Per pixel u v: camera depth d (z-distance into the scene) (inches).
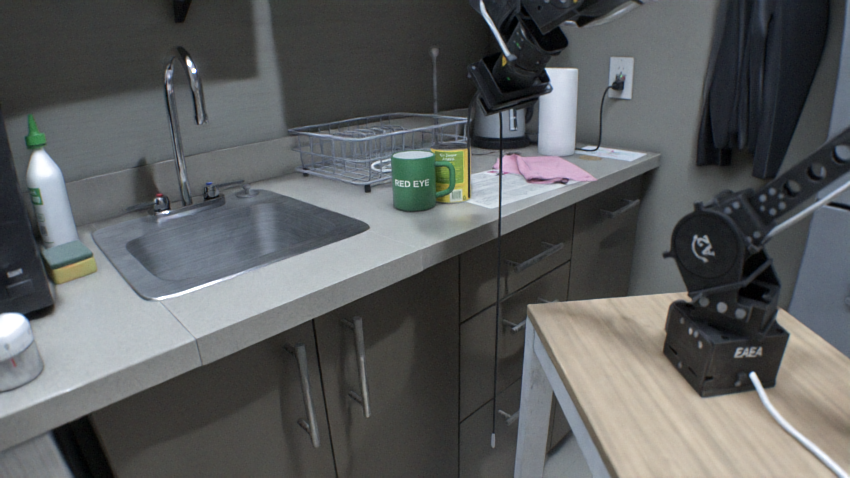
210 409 23.51
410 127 58.06
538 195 38.40
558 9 20.18
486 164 48.97
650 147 53.58
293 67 46.38
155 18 36.50
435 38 57.97
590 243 48.40
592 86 56.46
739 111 42.08
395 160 34.61
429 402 36.09
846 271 28.62
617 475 15.82
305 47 46.67
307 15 45.85
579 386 20.30
